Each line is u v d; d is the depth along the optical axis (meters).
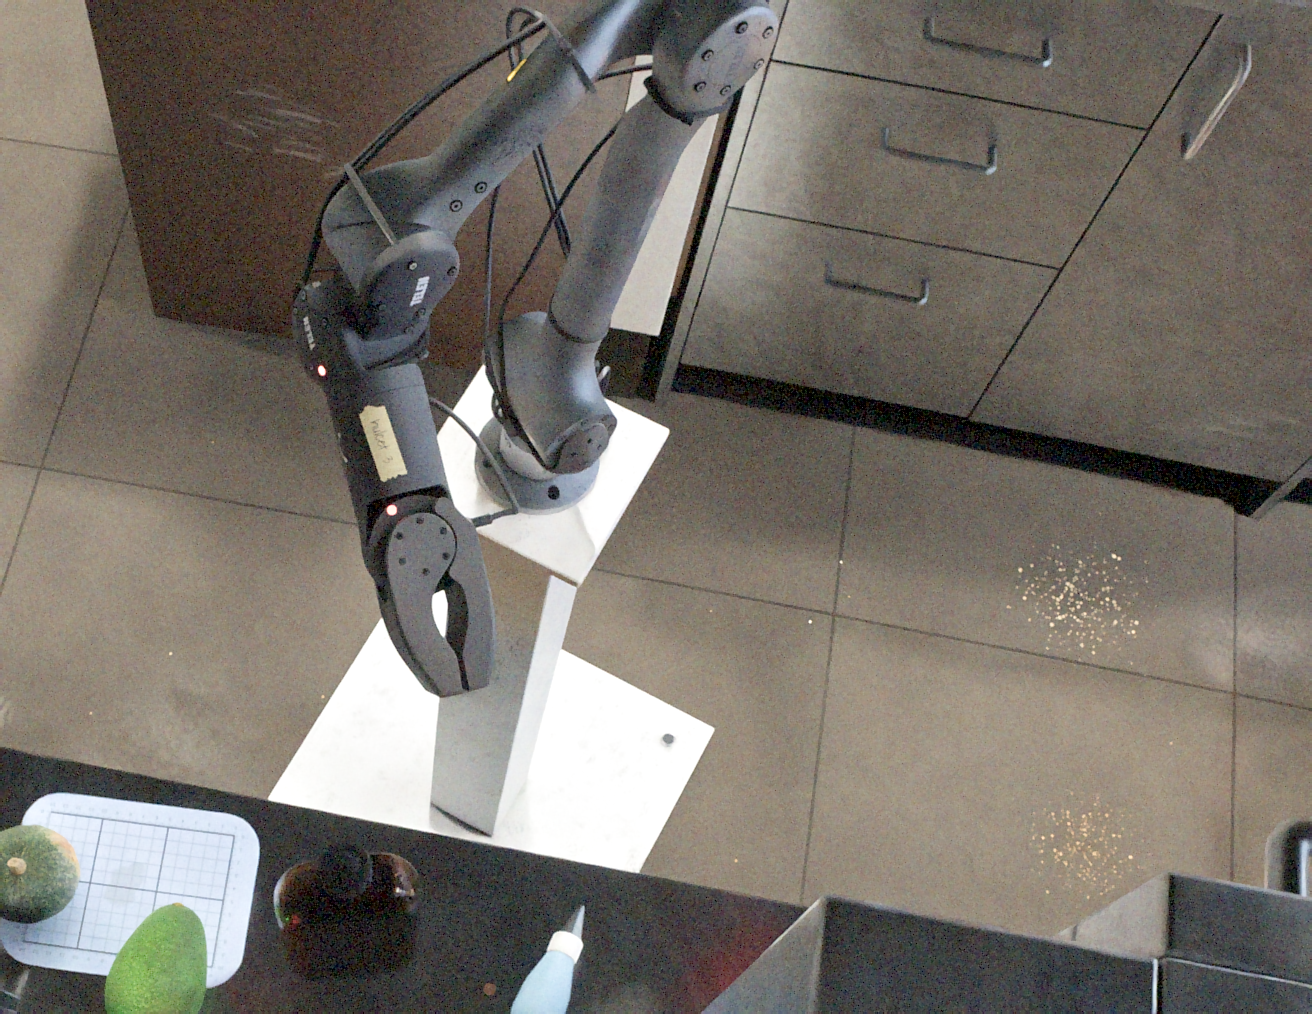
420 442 0.970
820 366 2.132
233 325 2.333
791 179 1.810
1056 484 2.253
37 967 1.092
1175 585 2.197
